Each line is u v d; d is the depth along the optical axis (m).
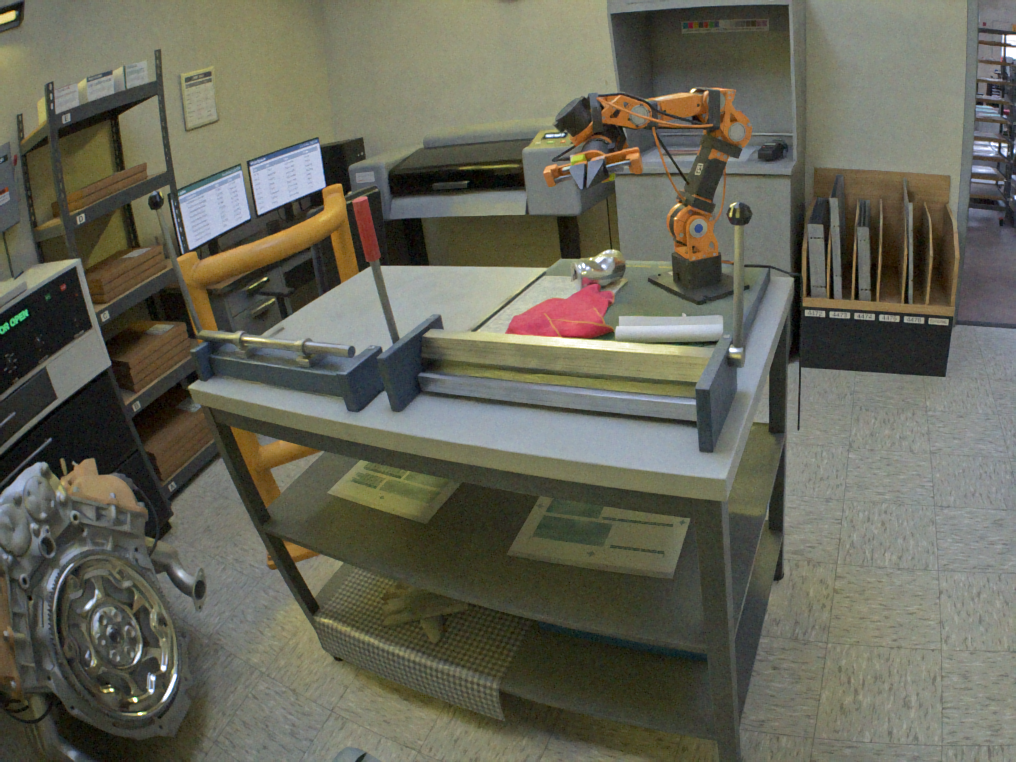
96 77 1.325
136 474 1.575
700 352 0.933
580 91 3.116
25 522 0.682
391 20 3.058
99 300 1.580
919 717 1.364
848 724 1.364
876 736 1.326
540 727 1.338
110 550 0.932
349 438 0.941
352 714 1.276
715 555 0.899
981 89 18.530
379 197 2.441
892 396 2.723
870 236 3.156
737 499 1.360
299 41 2.946
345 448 0.978
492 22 3.002
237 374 1.038
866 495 2.152
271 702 1.239
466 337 0.993
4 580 0.566
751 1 2.292
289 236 1.546
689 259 1.254
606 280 1.297
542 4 2.925
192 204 2.195
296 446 1.719
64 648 0.666
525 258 3.610
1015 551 1.861
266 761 1.065
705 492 0.835
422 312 1.324
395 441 0.916
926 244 2.826
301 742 1.154
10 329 0.966
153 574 1.079
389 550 1.176
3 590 0.548
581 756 1.274
